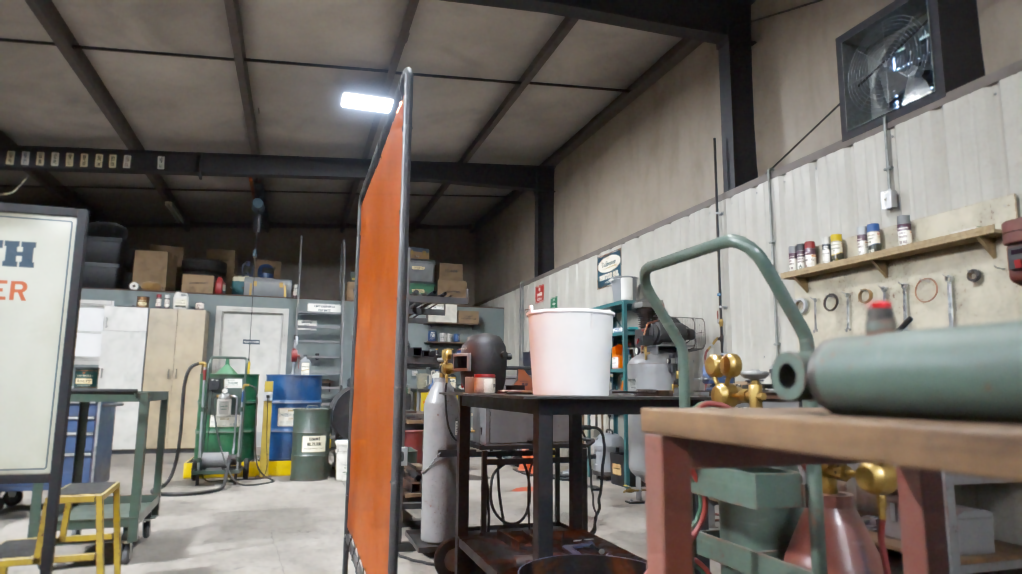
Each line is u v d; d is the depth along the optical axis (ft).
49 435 7.408
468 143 30.353
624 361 20.273
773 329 15.669
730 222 17.541
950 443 1.420
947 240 11.004
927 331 1.804
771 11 17.913
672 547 2.471
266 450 21.131
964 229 10.857
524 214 36.822
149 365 28.943
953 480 9.228
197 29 19.175
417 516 15.196
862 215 13.357
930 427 1.469
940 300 11.525
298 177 28.980
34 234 7.620
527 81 22.914
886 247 12.646
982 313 10.807
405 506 16.061
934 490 2.905
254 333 32.195
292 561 11.198
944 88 11.774
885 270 12.578
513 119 27.697
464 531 9.660
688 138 21.400
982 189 11.024
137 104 23.942
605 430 23.745
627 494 18.648
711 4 18.377
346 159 29.537
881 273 12.606
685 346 5.100
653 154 23.451
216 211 38.369
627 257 22.849
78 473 12.690
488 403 8.534
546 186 32.645
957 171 11.463
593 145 28.515
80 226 7.747
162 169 27.208
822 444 1.761
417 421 12.107
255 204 30.675
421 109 25.938
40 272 7.589
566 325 7.054
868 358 1.908
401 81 6.326
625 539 13.064
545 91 24.851
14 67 20.518
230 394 21.149
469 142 30.245
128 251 32.700
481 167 31.687
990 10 12.084
